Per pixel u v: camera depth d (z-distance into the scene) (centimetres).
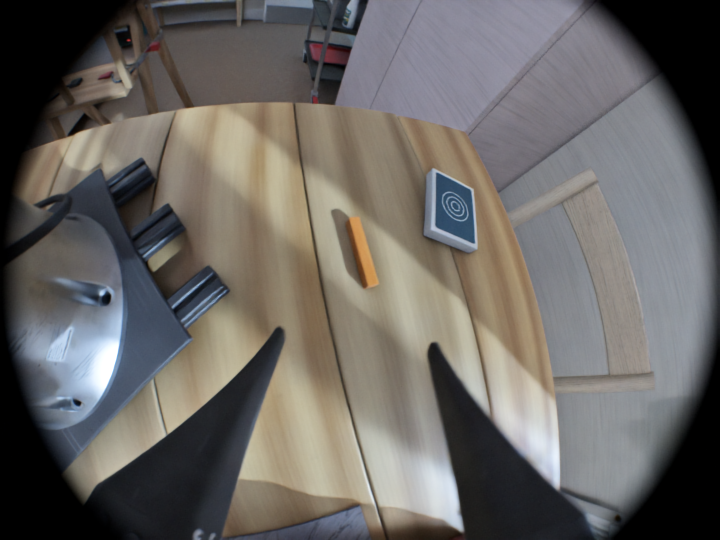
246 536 10.0
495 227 27.6
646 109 23.6
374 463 15.2
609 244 24.2
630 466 29.4
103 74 29.4
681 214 23.0
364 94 78.7
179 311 12.3
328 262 18.8
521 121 38.2
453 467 5.3
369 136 24.8
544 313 62.8
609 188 38.4
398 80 57.0
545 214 58.3
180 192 16.0
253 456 12.7
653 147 25.3
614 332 23.9
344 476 14.2
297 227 18.8
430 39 40.5
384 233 21.4
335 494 13.5
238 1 107.0
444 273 22.4
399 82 56.8
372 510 13.7
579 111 33.6
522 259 28.0
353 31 81.0
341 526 12.4
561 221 53.8
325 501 13.1
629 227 35.5
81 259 7.7
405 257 21.4
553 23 17.0
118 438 9.3
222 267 15.9
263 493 11.9
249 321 15.5
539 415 22.0
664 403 25.6
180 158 16.7
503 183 66.7
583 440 45.7
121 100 79.7
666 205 25.9
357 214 21.0
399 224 22.2
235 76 111.2
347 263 19.3
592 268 27.3
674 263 25.9
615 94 26.4
